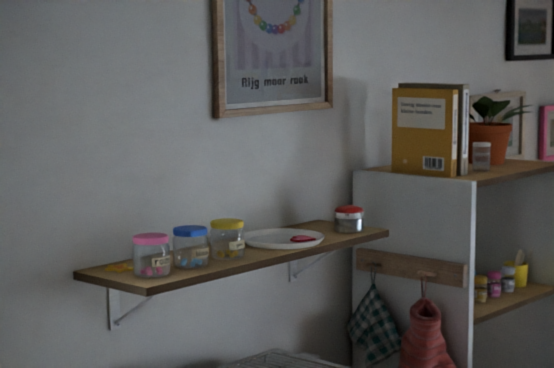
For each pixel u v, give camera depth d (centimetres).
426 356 226.1
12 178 177.1
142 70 195.5
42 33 178.1
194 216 210.1
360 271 247.2
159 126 200.3
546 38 307.4
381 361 238.6
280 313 233.6
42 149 180.9
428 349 225.5
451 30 271.4
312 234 218.0
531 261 264.3
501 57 291.7
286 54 223.5
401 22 254.7
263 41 217.7
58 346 188.5
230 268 190.3
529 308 266.7
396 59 254.9
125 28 191.4
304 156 233.4
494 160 251.6
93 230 191.4
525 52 299.2
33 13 176.3
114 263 194.5
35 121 179.2
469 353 231.0
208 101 209.3
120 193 195.1
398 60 255.6
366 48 245.5
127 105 193.9
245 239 214.6
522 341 269.5
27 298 182.3
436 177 230.9
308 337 242.1
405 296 239.5
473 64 281.3
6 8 172.3
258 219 224.5
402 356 230.8
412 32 258.6
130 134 195.2
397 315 241.9
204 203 211.8
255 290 226.5
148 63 196.4
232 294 221.2
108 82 189.9
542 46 306.2
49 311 186.1
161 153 201.5
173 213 205.7
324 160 238.8
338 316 249.7
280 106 222.5
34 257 182.4
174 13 199.8
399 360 233.0
